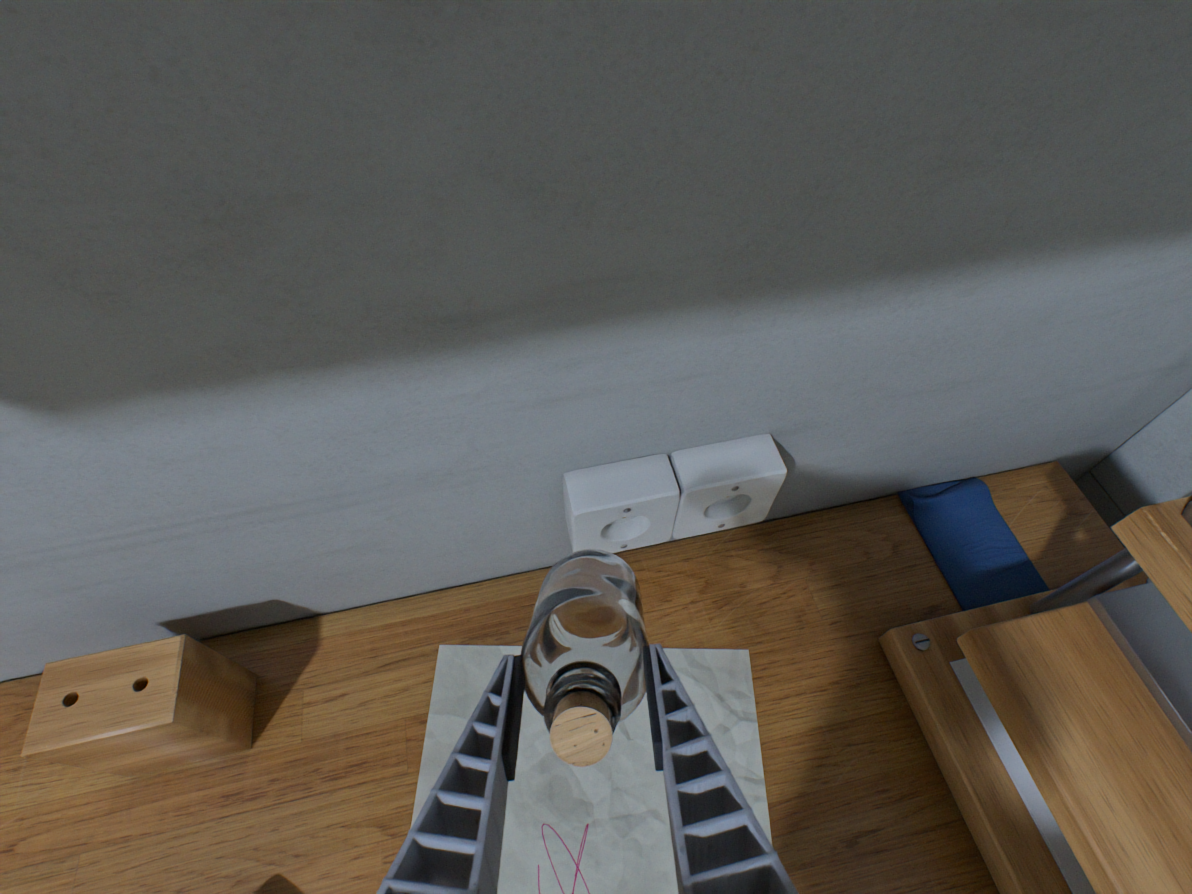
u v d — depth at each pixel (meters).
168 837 0.470
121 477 0.361
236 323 0.292
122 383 0.306
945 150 0.303
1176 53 0.287
